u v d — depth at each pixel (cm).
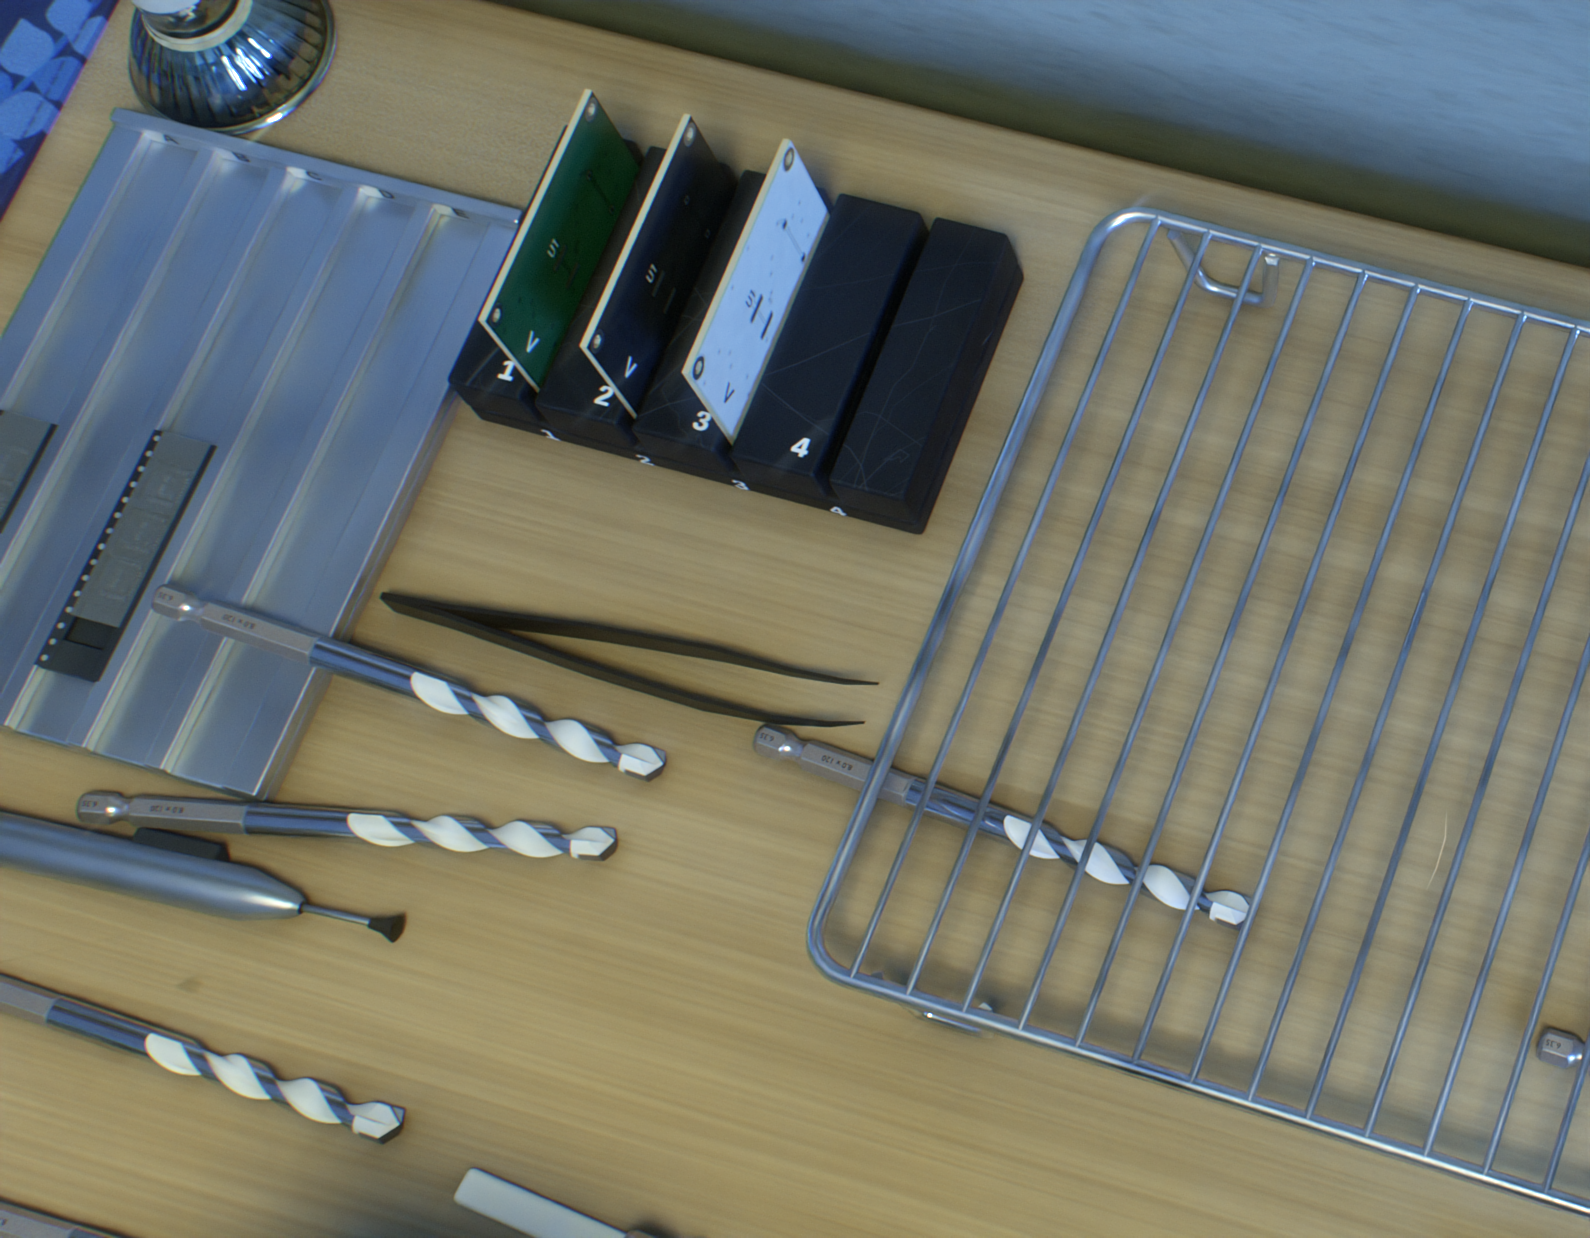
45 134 75.6
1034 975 65.9
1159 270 72.3
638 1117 65.3
